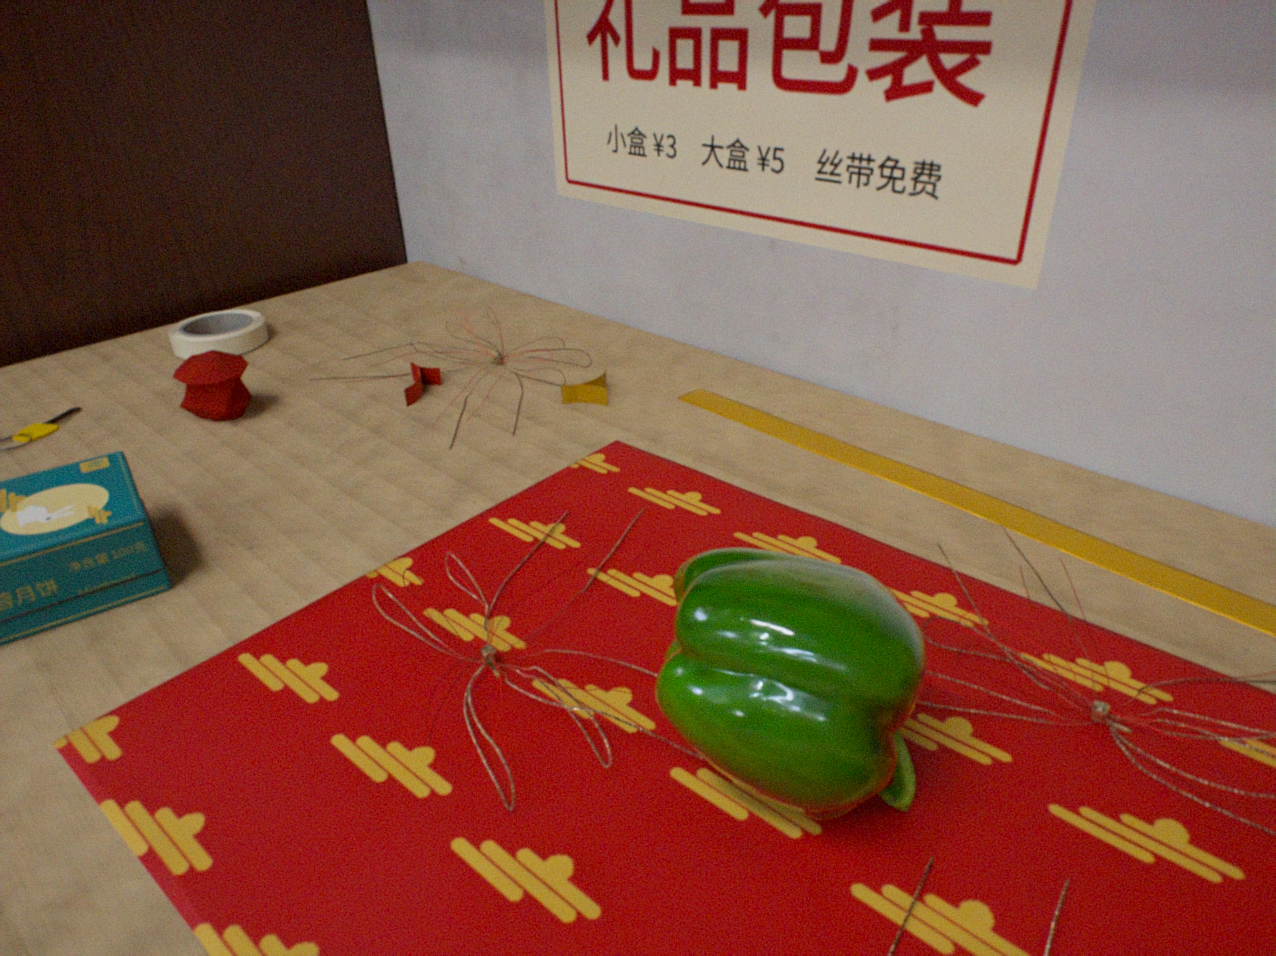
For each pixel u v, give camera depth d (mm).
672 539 469
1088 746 337
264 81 814
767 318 658
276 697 372
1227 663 376
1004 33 468
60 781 336
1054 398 527
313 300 844
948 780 325
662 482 522
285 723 359
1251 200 423
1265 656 379
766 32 565
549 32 698
